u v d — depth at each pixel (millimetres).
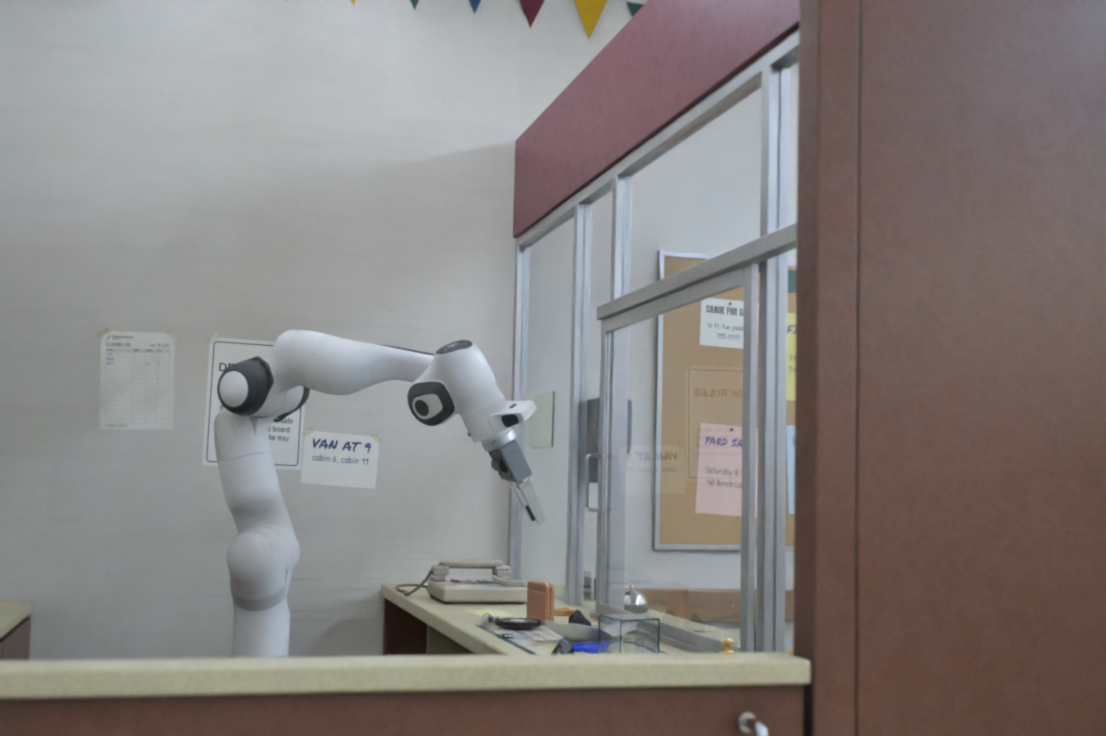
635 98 2704
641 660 988
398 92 3684
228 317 3504
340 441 3566
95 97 3446
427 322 3660
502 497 3687
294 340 2363
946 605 1064
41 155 3396
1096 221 1133
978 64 1110
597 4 3868
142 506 3406
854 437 1051
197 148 3512
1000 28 1119
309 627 3507
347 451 3570
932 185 1088
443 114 3717
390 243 3646
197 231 3497
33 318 3362
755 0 2128
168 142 3491
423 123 3698
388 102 3673
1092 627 1102
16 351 3345
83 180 3422
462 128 3730
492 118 3758
